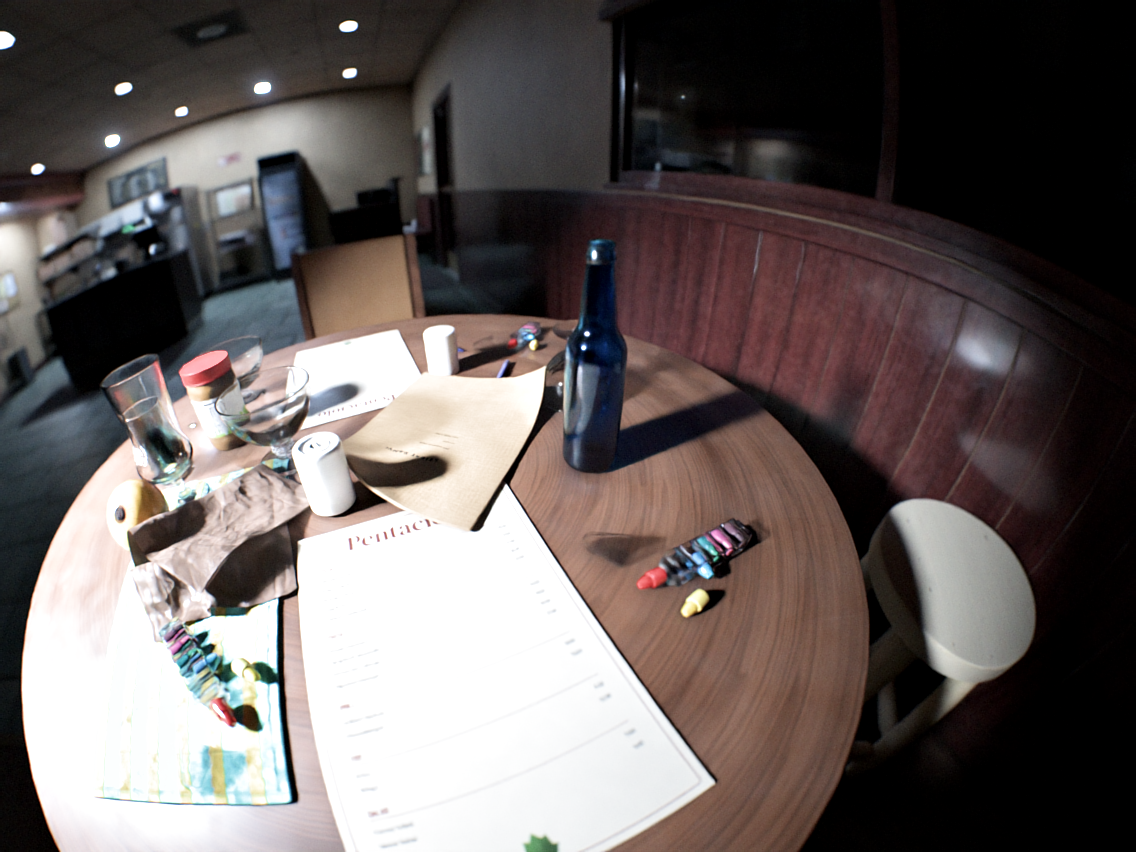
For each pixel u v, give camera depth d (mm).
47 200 2151
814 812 141
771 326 996
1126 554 191
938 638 331
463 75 2719
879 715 565
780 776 169
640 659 256
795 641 254
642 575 320
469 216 3401
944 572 414
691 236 1174
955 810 340
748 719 208
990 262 431
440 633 271
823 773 163
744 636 264
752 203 920
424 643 263
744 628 270
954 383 571
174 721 164
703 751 194
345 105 4670
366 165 5335
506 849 145
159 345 3184
